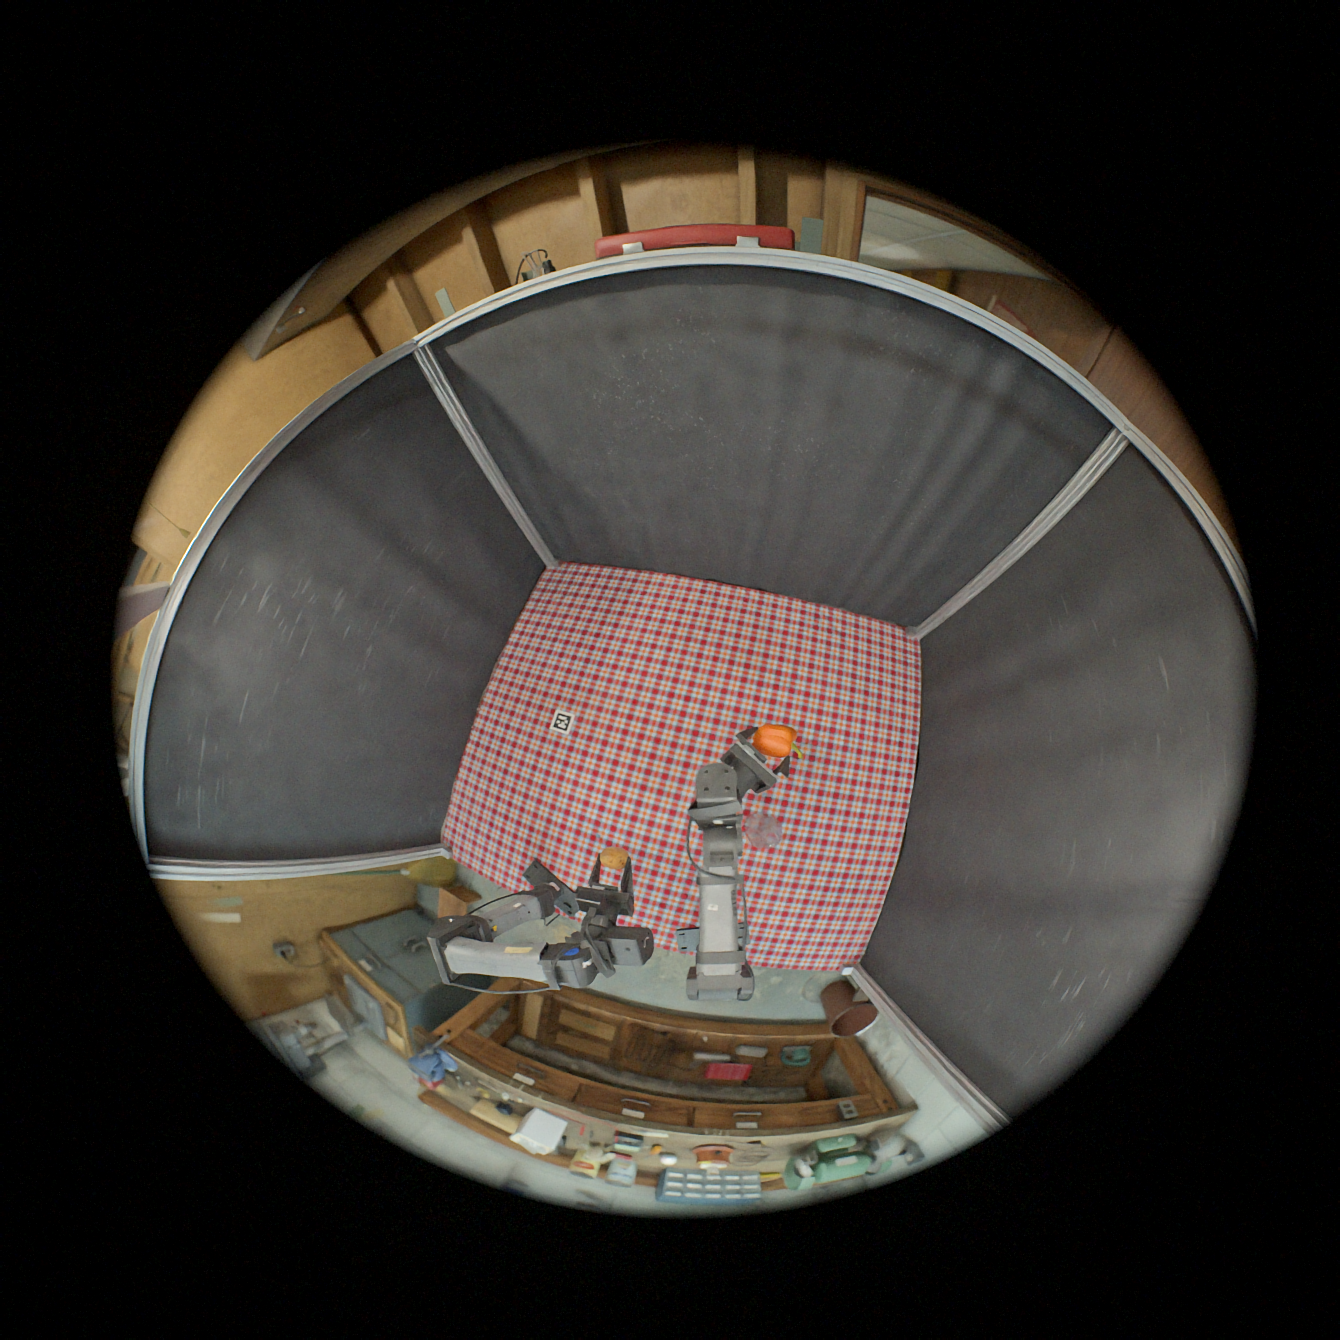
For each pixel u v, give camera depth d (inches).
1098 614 8.70
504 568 33.07
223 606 5.05
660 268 6.48
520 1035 31.97
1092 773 7.92
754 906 25.67
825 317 7.97
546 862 28.17
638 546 35.05
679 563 36.52
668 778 30.76
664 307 9.25
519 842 28.97
